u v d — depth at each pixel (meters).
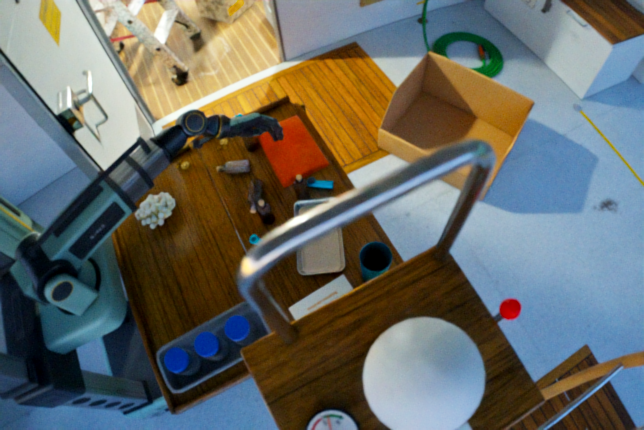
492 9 2.479
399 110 2.091
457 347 0.545
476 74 1.910
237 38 2.476
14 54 0.740
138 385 1.387
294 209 1.132
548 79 2.289
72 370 0.946
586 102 2.223
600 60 1.936
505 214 1.953
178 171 1.216
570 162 2.060
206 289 1.076
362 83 2.277
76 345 0.929
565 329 1.739
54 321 0.892
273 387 0.654
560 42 2.128
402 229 1.936
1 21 0.701
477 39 2.394
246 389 1.689
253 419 1.643
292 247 0.367
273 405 0.643
